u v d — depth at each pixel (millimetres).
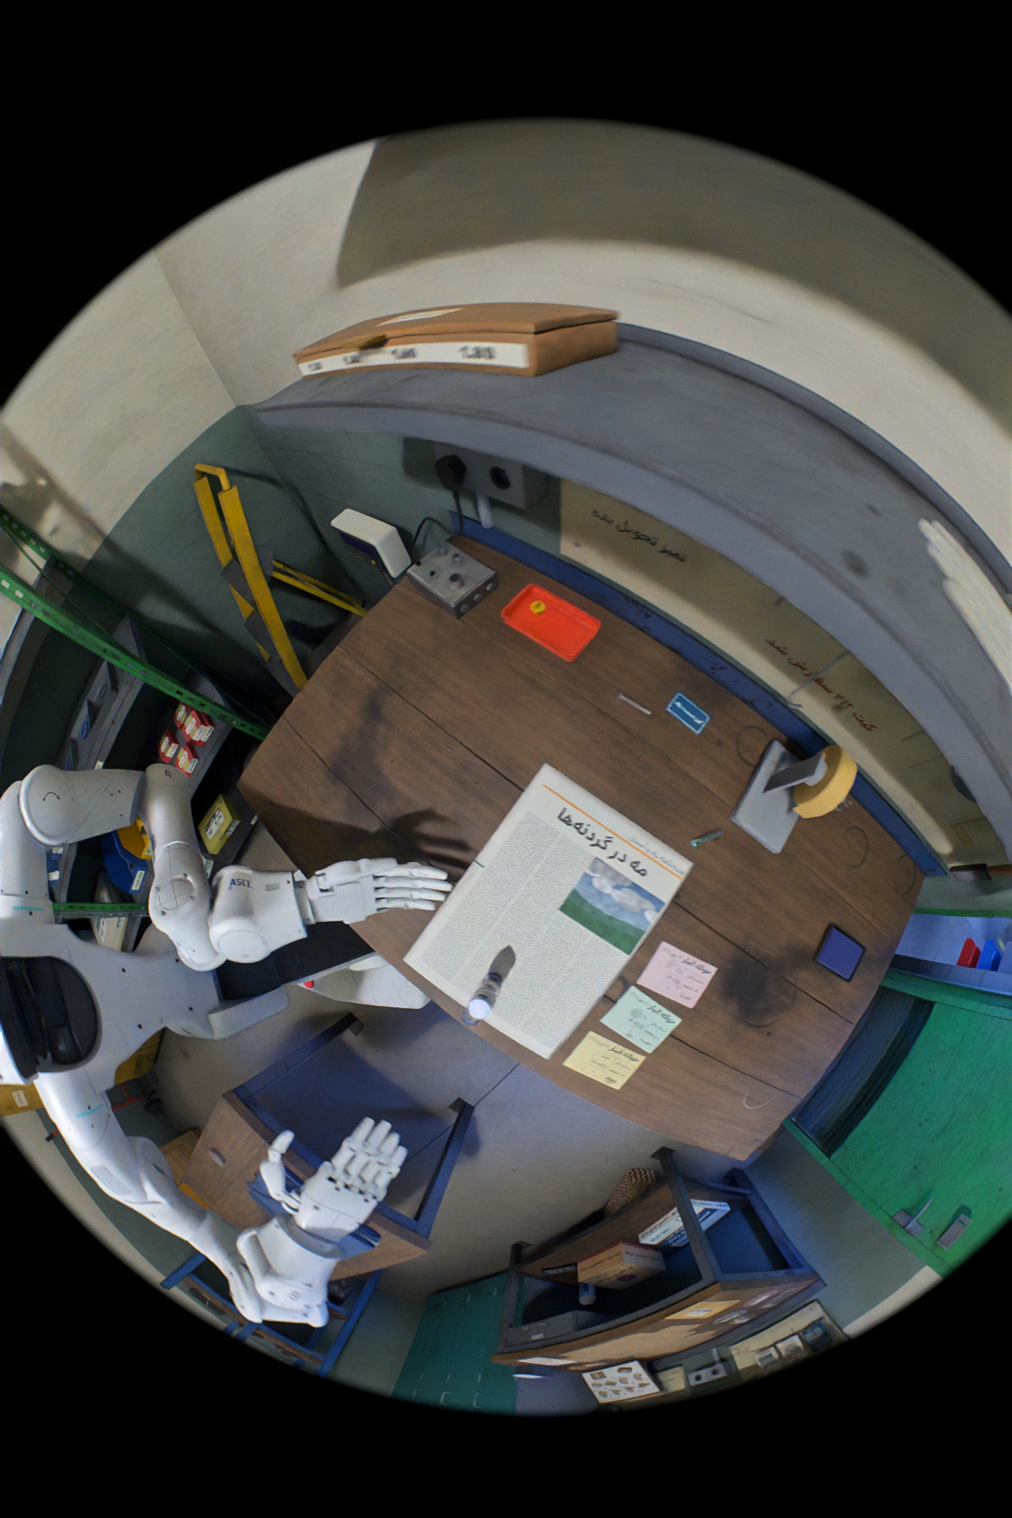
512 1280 543
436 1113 1099
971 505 101
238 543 645
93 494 278
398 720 558
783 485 108
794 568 109
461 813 522
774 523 101
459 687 568
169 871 272
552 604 593
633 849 504
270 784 541
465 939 481
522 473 374
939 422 73
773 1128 368
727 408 128
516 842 511
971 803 268
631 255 87
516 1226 884
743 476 109
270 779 543
